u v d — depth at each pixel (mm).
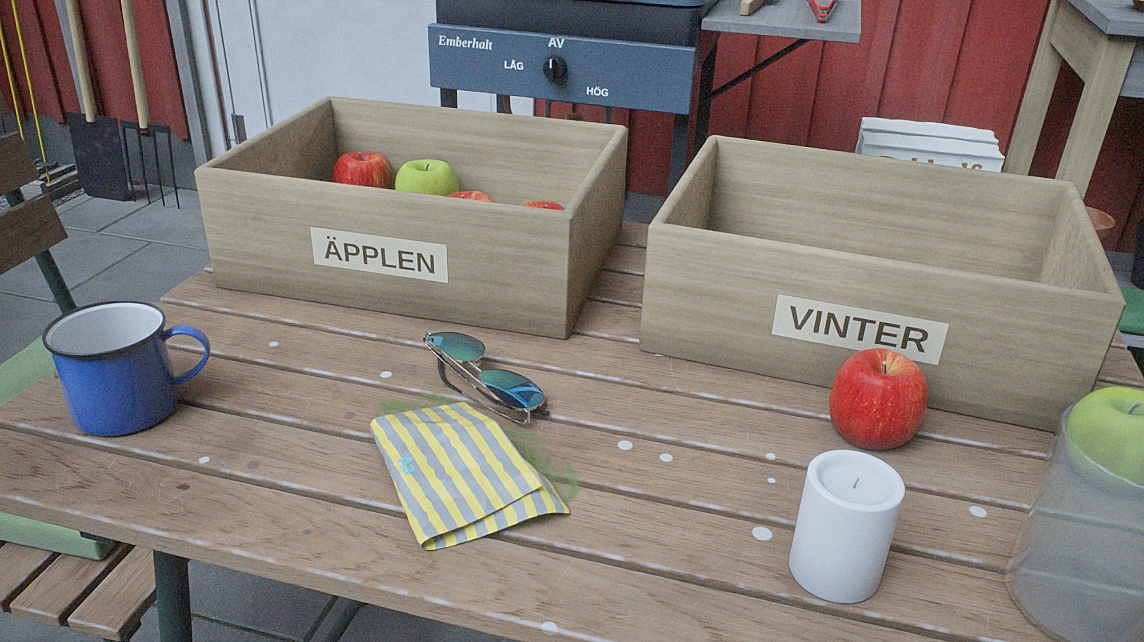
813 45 2321
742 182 1021
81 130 2927
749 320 800
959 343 747
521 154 1073
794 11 1838
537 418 764
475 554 615
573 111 2593
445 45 1869
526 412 733
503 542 626
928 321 746
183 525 631
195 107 2887
